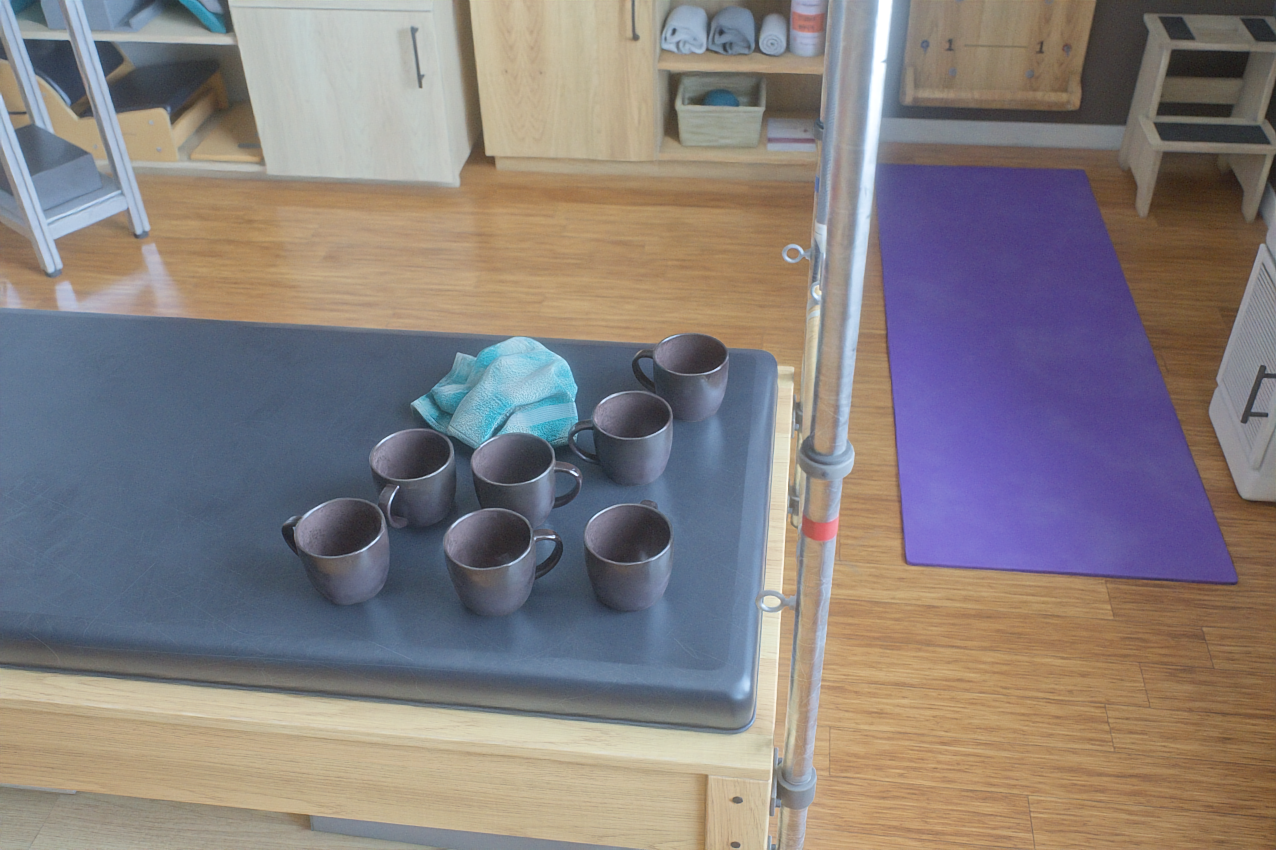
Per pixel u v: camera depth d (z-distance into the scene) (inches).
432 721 53.48
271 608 55.44
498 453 59.98
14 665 56.15
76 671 55.79
